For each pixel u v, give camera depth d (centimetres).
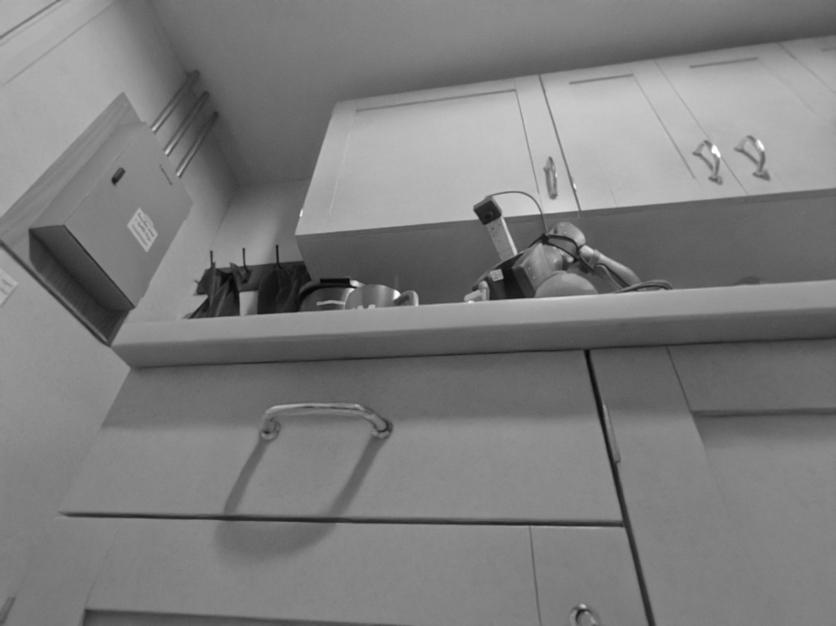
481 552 35.6
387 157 123.3
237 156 177.1
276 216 169.4
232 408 47.9
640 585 33.7
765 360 41.8
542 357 45.8
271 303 131.8
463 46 142.9
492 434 41.5
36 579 39.8
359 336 46.9
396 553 36.5
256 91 157.7
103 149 114.1
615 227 99.0
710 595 31.5
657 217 96.4
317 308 87.8
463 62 146.4
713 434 39.1
